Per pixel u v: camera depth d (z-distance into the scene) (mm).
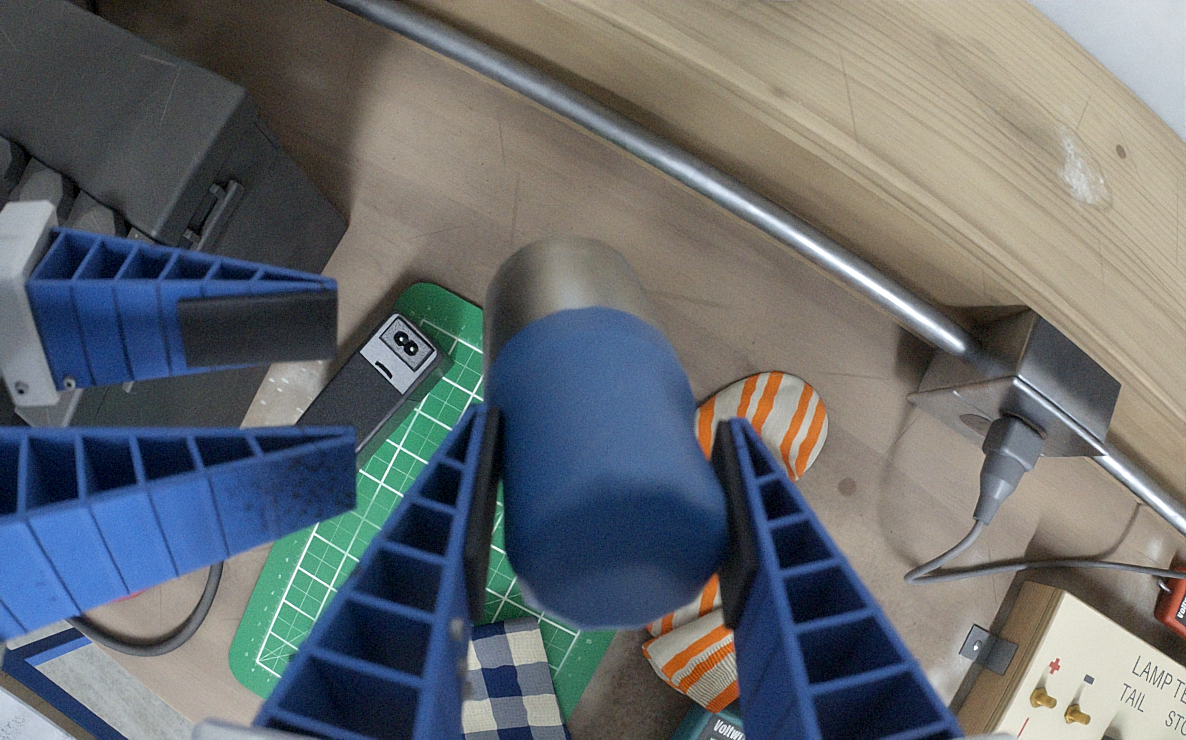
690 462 100
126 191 242
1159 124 311
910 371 473
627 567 99
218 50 447
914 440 468
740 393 454
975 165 291
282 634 411
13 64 241
